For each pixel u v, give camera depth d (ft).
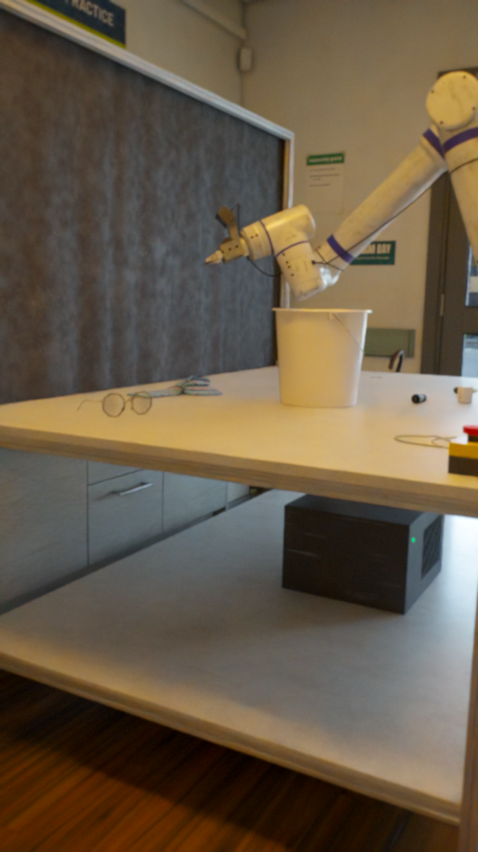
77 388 7.366
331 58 12.328
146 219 8.049
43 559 7.755
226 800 5.255
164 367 8.602
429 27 11.512
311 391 6.656
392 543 6.606
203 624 6.358
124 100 7.532
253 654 5.834
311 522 6.966
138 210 7.933
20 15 6.174
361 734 4.778
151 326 8.270
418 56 11.643
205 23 12.038
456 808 4.140
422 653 5.913
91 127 7.135
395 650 5.954
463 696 5.272
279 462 4.377
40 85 6.517
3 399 6.509
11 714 6.281
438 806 4.190
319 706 5.100
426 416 6.308
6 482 7.211
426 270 11.925
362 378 9.478
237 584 7.277
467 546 8.590
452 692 5.324
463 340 11.859
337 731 4.806
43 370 6.845
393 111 11.933
